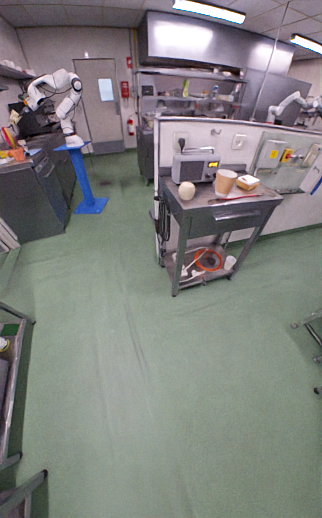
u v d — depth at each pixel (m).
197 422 0.828
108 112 3.420
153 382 0.972
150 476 0.664
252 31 2.225
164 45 2.178
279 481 0.636
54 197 1.670
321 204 1.693
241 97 2.218
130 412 0.855
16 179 1.264
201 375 1.003
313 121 3.406
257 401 0.890
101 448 0.731
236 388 0.945
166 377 0.994
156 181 0.994
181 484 0.645
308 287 1.462
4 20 1.652
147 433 0.789
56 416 0.809
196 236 0.857
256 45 2.406
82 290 1.402
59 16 1.813
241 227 0.915
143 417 0.841
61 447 0.716
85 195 2.124
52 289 1.392
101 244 1.780
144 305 1.336
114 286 1.443
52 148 1.766
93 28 2.224
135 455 0.720
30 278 1.458
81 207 2.260
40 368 0.974
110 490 0.619
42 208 1.565
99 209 2.217
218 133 0.753
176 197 0.737
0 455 0.580
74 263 1.598
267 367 1.021
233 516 0.562
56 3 1.524
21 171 1.233
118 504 0.587
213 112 4.002
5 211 1.432
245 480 0.648
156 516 0.565
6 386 0.775
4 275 1.467
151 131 2.032
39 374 0.949
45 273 1.505
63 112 1.301
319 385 0.923
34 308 1.261
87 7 1.679
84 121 3.370
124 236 1.869
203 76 1.761
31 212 1.549
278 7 1.516
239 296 1.401
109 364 1.032
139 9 1.795
